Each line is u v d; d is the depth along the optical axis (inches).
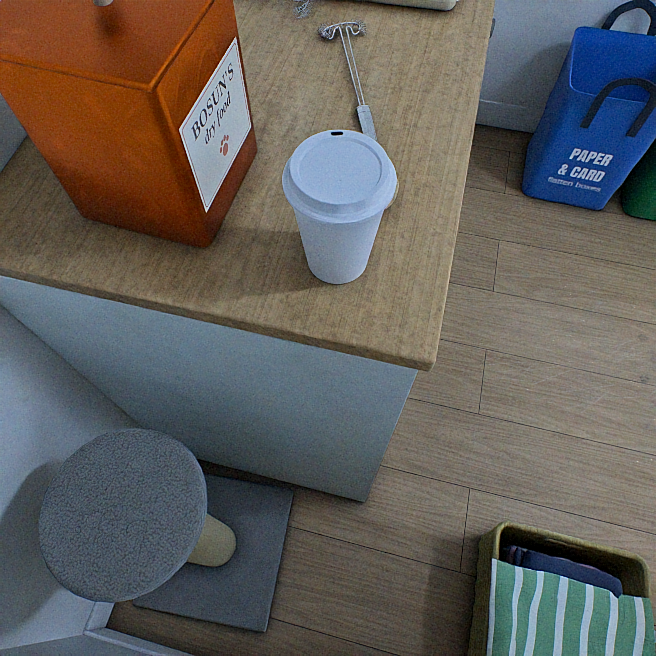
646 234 62.35
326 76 25.35
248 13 27.73
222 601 44.02
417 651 42.96
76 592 23.40
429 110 24.18
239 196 21.89
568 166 59.29
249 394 27.15
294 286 19.81
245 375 24.59
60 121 16.19
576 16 56.49
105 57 14.16
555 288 58.98
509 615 37.57
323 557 46.31
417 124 23.77
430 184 22.10
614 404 52.60
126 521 24.59
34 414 28.93
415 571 45.72
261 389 25.88
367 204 15.46
